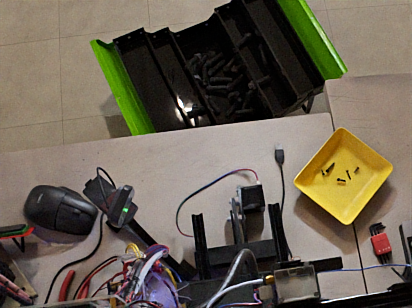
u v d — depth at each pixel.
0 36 1.984
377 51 2.129
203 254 1.057
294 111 2.023
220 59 2.048
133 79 1.771
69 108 1.935
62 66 1.976
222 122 1.981
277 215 1.089
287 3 1.931
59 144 1.895
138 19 2.061
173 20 2.074
